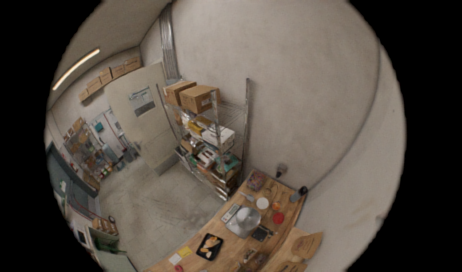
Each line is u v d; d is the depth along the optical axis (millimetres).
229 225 696
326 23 159
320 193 546
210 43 686
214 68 822
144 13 485
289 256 230
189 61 953
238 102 872
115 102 972
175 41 889
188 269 381
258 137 933
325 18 140
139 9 349
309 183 763
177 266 379
